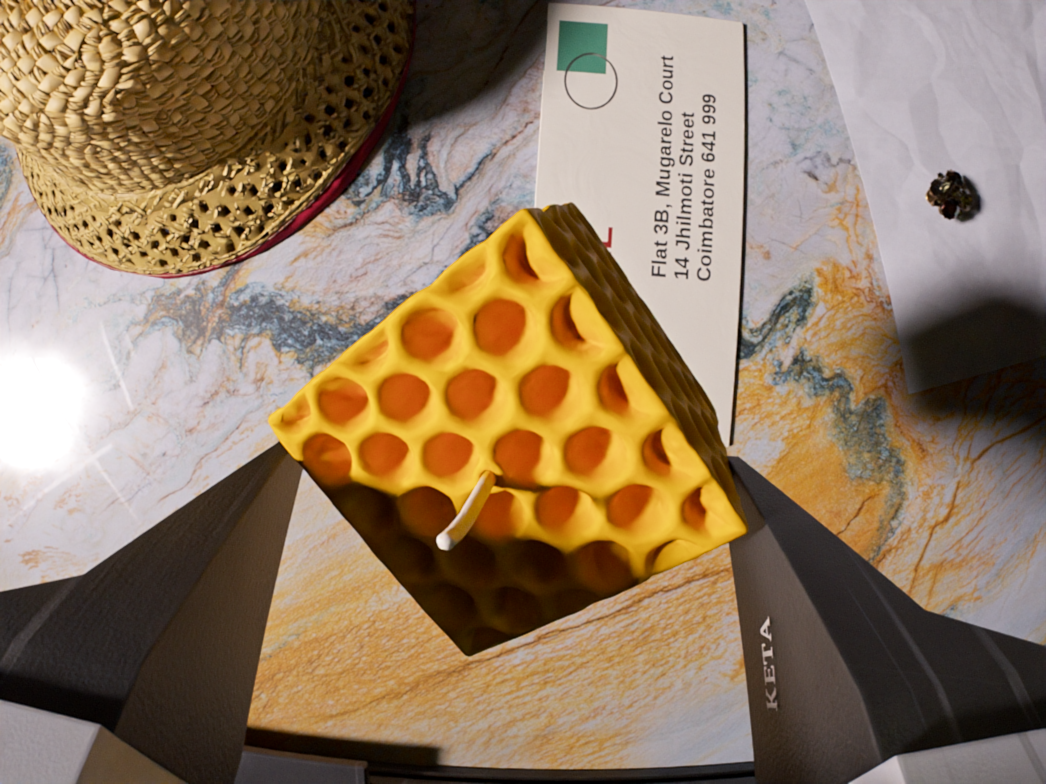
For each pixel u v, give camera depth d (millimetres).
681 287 259
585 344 82
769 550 83
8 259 270
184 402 269
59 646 54
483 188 263
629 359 79
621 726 267
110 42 163
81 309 270
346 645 269
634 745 267
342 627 269
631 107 258
